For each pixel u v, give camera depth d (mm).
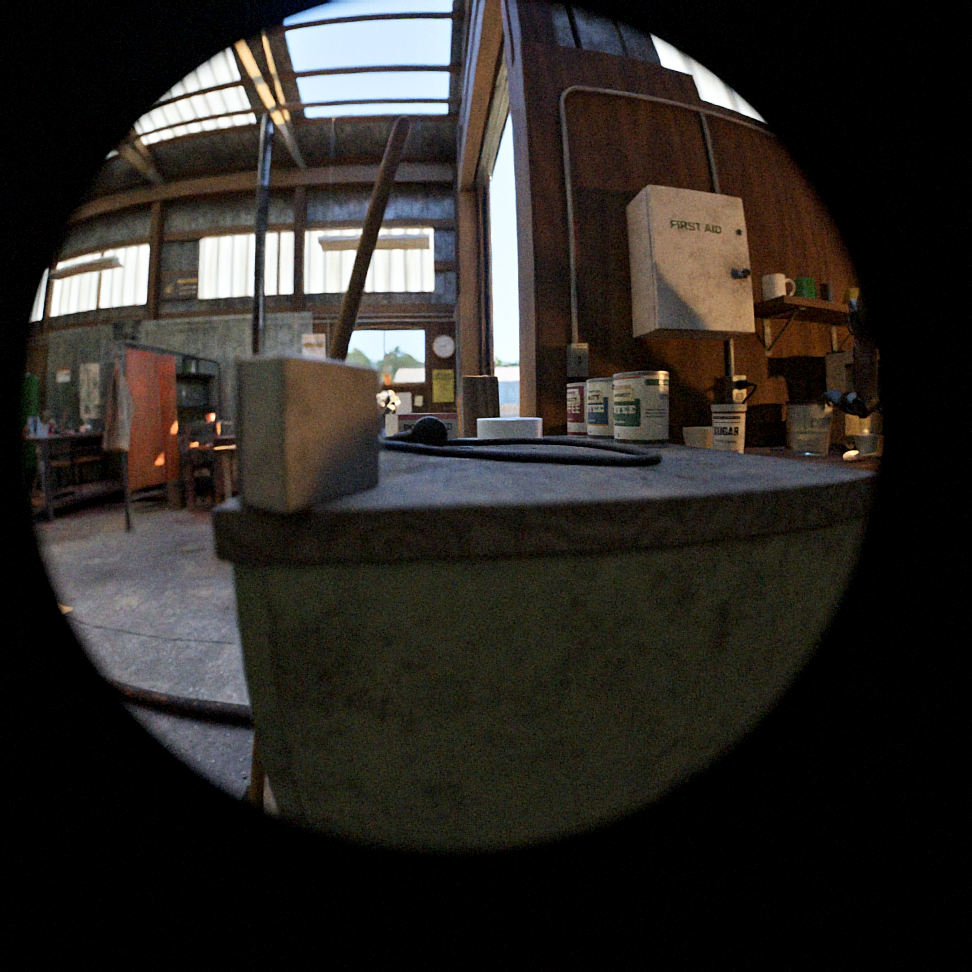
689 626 317
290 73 3824
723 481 348
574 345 1178
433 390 5098
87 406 4075
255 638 298
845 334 1287
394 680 304
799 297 1063
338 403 314
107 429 3017
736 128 1243
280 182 4895
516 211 1426
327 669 301
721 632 319
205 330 4923
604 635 313
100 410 4865
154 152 4509
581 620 311
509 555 300
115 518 3575
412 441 633
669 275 1087
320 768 303
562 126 1193
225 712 1128
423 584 303
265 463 273
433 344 5039
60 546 2587
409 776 308
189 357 4521
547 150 1209
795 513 311
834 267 1279
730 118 1220
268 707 300
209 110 4114
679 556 314
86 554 2518
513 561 307
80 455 4378
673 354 1247
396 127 585
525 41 1206
